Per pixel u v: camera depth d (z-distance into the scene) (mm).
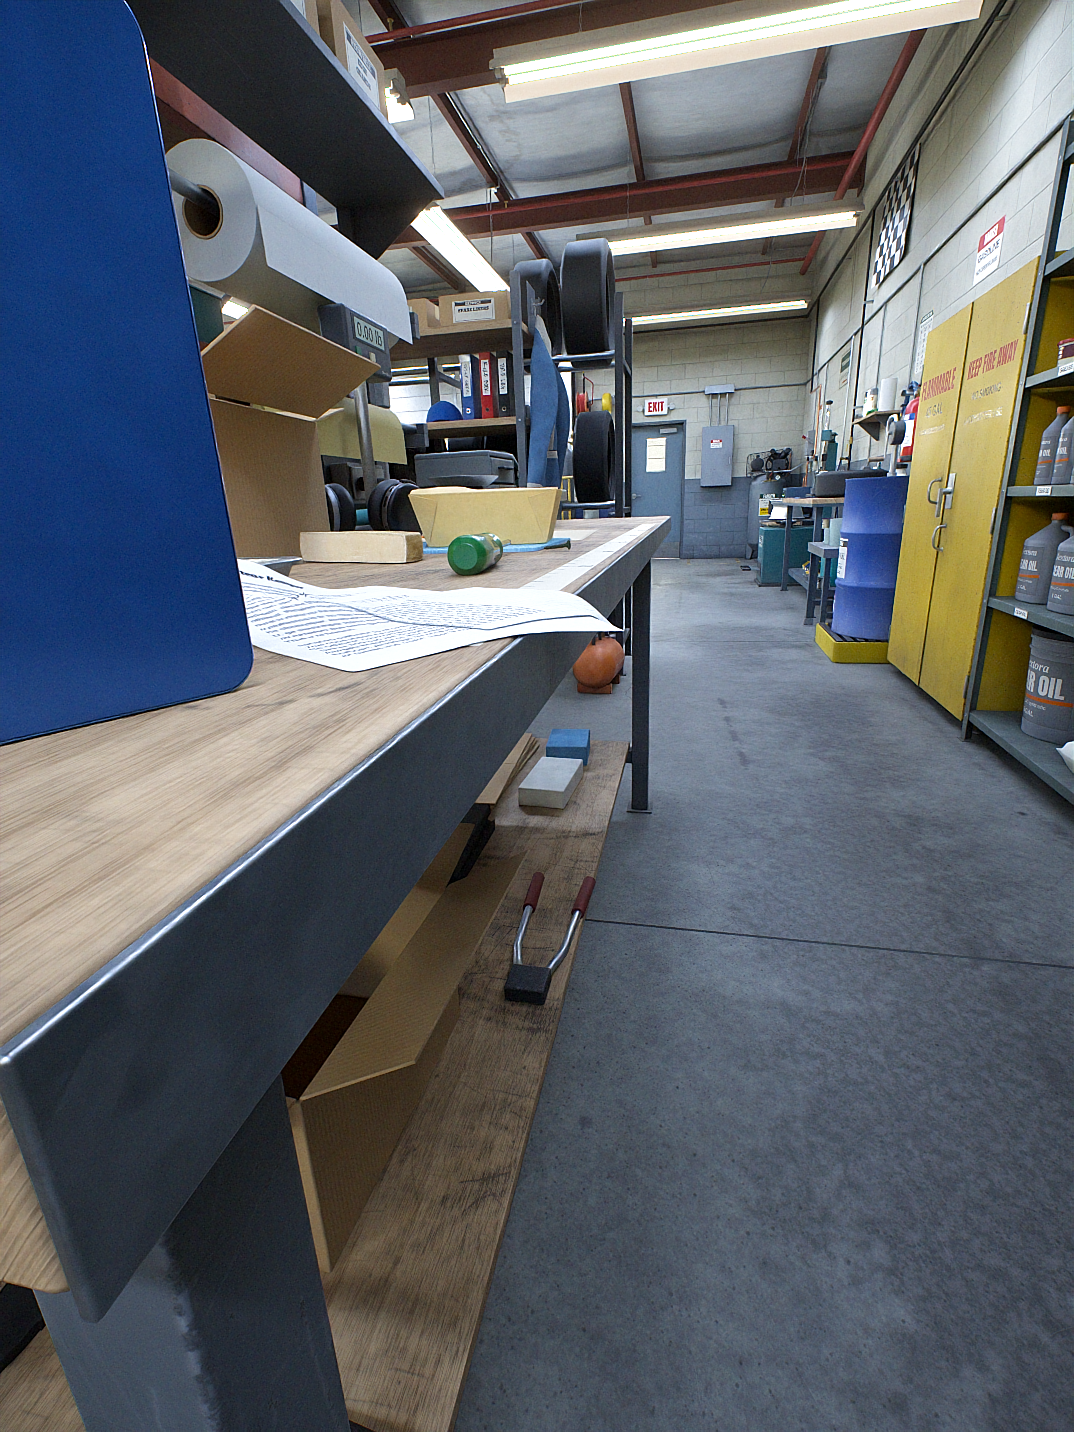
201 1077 93
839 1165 983
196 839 107
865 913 1563
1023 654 2504
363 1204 728
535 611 311
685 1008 1294
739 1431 711
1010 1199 929
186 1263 166
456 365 3556
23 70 139
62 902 91
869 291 6210
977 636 2496
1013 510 2370
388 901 150
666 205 7061
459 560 492
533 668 282
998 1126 1034
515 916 1233
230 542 186
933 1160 986
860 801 2126
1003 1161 981
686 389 9998
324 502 796
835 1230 898
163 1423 184
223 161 1069
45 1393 589
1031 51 3265
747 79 5559
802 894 1646
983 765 2363
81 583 162
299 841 114
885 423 5203
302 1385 220
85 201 150
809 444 8763
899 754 2490
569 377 10075
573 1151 1019
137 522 168
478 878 884
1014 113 3418
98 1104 76
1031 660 2263
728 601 6253
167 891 93
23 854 104
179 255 165
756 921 1549
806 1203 933
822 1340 783
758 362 9694
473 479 1385
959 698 2644
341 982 130
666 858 1834
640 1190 958
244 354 563
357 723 162
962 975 1354
